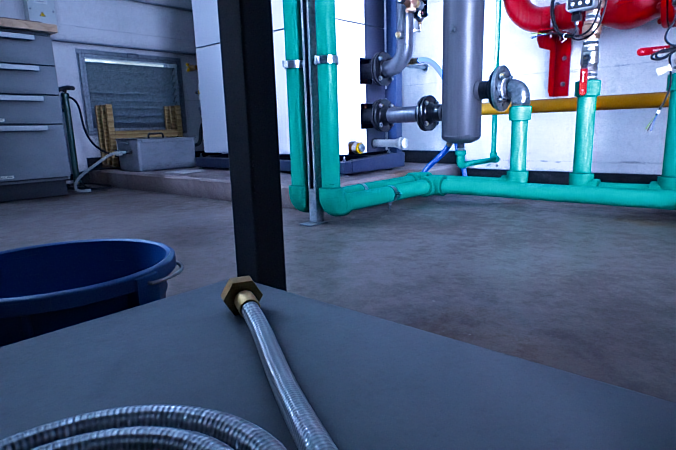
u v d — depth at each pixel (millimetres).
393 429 264
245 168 505
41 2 3025
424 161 3068
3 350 377
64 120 3247
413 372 323
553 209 1908
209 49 2923
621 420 267
